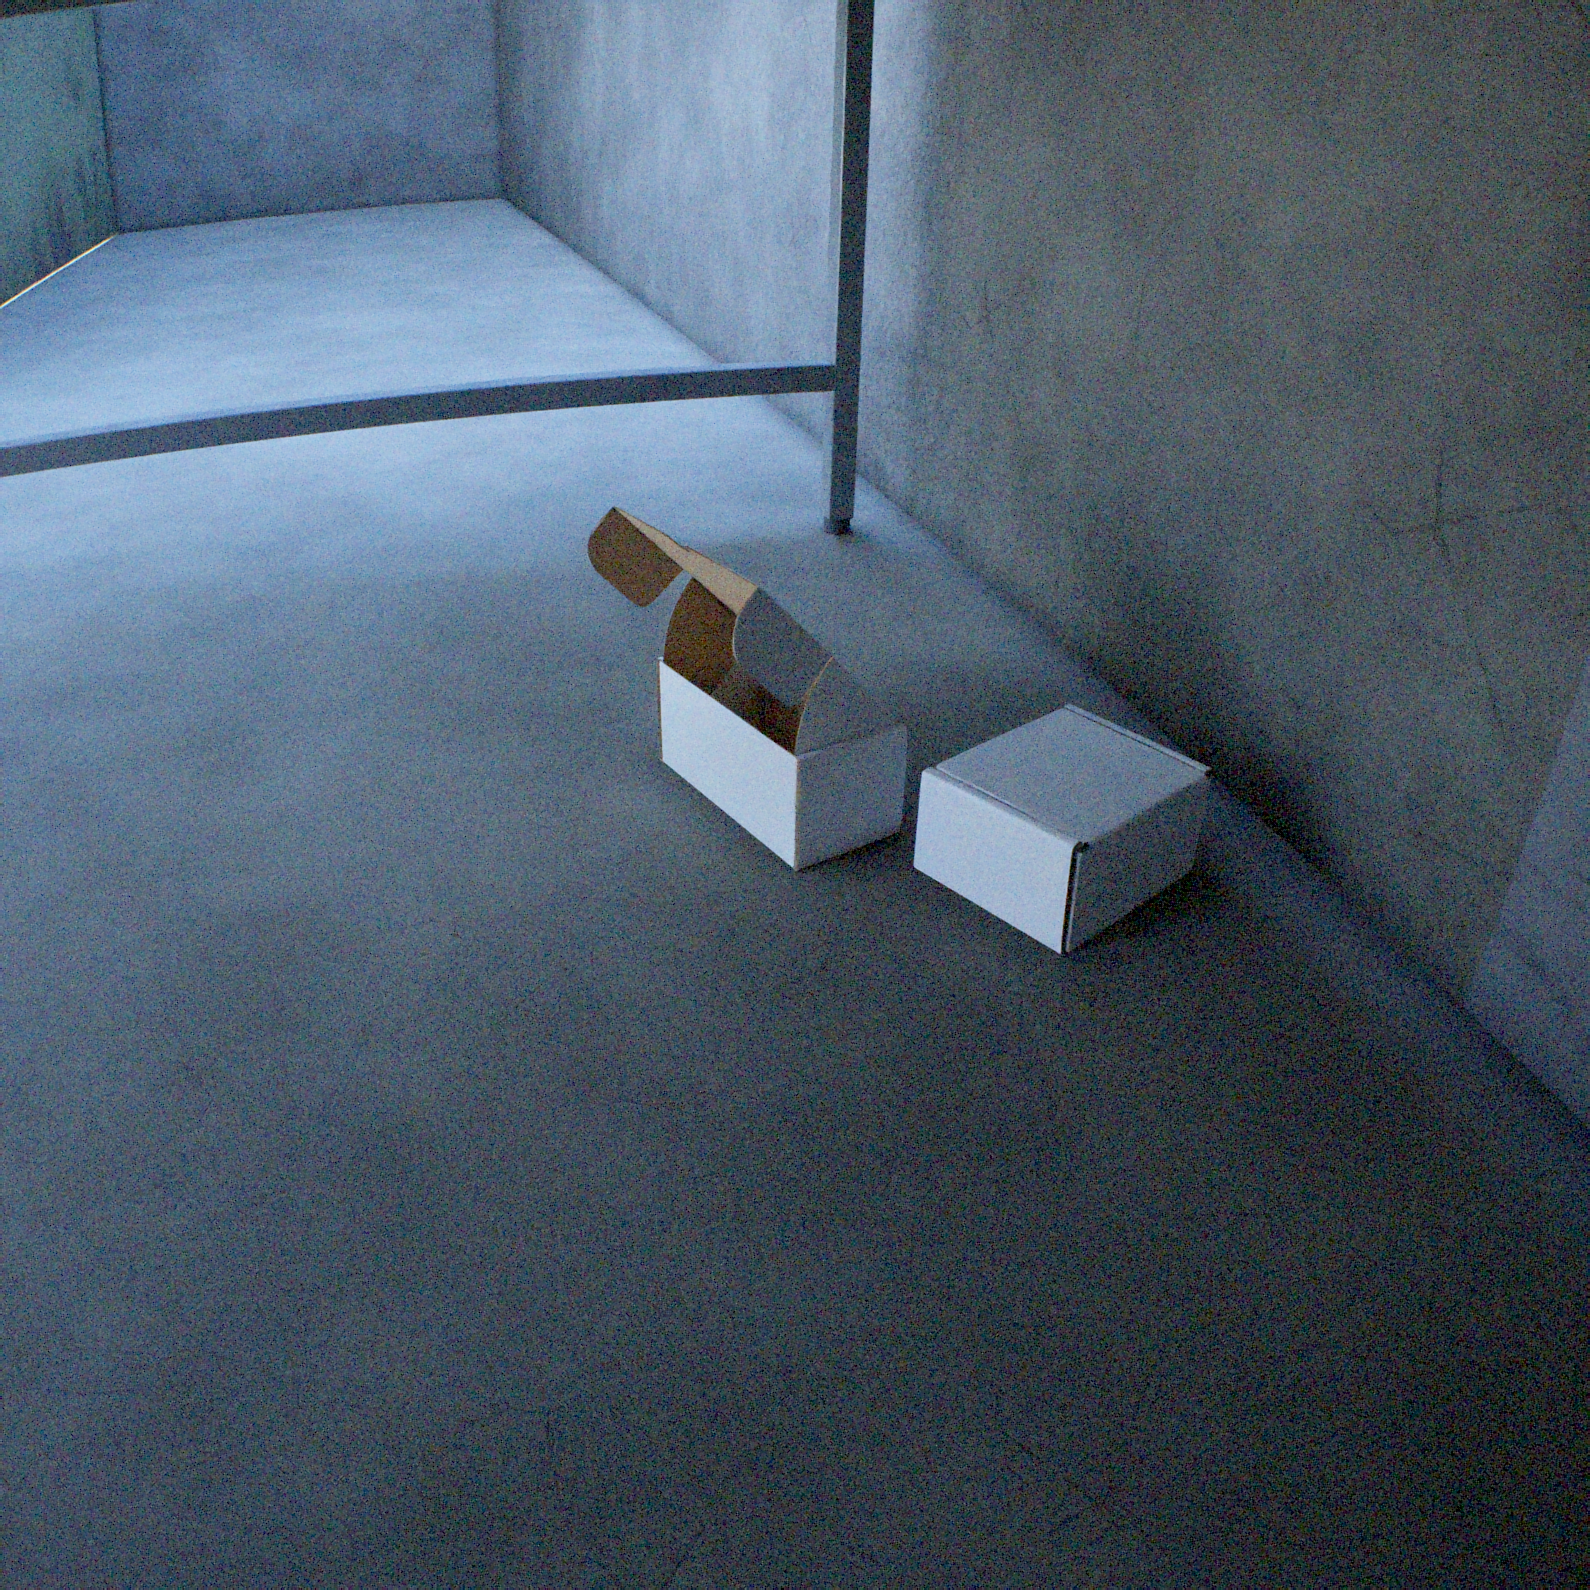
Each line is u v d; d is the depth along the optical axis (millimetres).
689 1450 541
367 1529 495
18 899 877
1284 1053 779
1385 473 818
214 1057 748
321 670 1217
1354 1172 690
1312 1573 483
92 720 1122
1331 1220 660
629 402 1402
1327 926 896
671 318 2767
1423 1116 728
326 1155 686
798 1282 627
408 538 1543
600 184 3379
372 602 1365
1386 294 780
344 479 1760
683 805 1018
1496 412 711
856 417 1499
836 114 1320
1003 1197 678
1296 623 940
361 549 1510
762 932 878
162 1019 774
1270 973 849
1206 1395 567
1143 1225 660
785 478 1771
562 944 860
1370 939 883
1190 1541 500
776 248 1993
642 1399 564
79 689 1178
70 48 4361
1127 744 946
